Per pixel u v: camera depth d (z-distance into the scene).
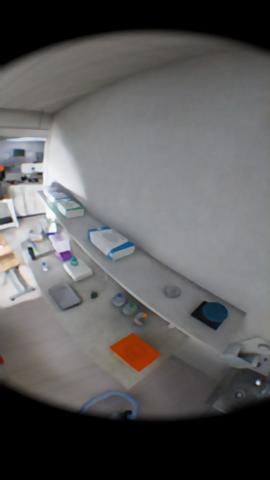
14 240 2.261
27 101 0.730
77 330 0.662
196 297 0.530
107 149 0.726
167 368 0.936
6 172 5.574
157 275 0.618
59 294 0.874
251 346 0.458
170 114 0.433
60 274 1.050
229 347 0.516
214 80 0.278
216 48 0.183
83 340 0.609
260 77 0.200
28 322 1.092
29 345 0.852
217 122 0.351
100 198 0.905
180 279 0.618
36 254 1.175
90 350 0.559
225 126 0.343
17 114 0.944
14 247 2.104
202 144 0.413
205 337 0.360
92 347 0.580
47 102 0.818
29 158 5.987
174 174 0.520
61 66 0.322
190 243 0.568
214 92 0.303
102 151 0.761
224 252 0.484
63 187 1.345
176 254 0.632
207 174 0.442
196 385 0.743
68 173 1.174
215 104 0.324
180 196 0.535
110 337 0.670
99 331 0.694
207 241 0.517
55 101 0.813
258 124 0.284
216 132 0.368
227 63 0.217
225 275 0.502
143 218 0.699
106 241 0.679
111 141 0.686
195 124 0.396
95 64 0.337
